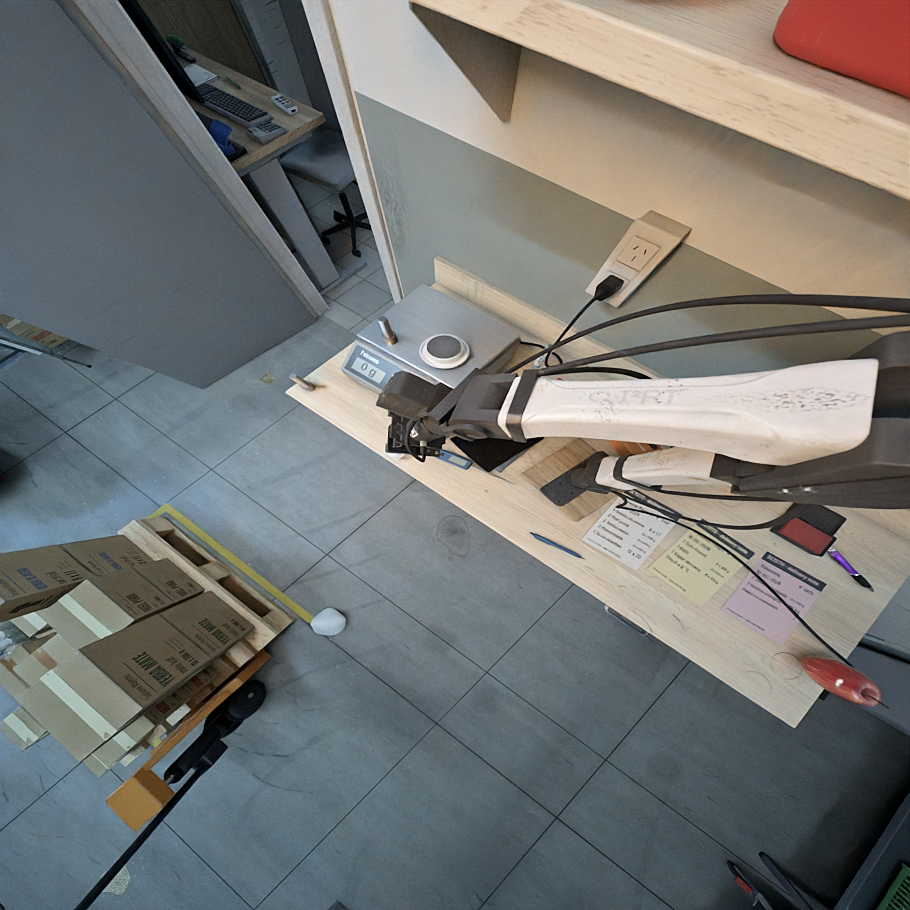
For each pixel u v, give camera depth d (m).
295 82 1.759
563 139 0.307
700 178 0.274
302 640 1.296
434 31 0.213
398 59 0.328
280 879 1.108
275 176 1.113
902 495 0.117
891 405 0.123
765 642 0.479
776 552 0.512
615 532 0.520
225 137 0.936
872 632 1.027
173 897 1.098
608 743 1.202
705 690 1.243
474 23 0.166
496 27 0.162
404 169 0.450
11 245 0.772
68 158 0.713
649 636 1.292
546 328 0.569
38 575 0.925
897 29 0.111
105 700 0.751
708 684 1.248
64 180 0.737
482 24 0.164
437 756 1.194
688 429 0.139
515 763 1.188
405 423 0.358
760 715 1.221
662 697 1.238
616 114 0.269
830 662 0.438
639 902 1.087
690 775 1.175
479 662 1.272
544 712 1.228
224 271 1.144
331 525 1.410
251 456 1.492
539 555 0.513
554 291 0.493
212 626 1.070
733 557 0.509
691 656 0.475
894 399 0.119
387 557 1.375
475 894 1.095
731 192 0.271
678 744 1.199
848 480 0.116
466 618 1.312
